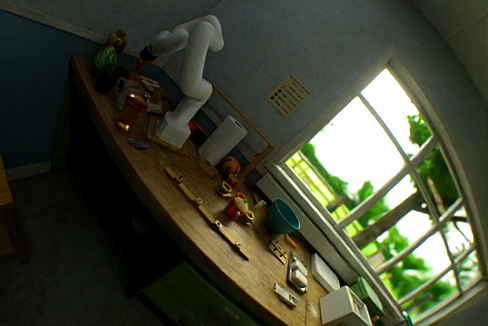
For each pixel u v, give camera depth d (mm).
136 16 581
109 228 965
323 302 623
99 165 909
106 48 482
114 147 459
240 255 536
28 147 550
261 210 902
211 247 472
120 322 610
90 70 534
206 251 447
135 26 627
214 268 439
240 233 625
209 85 596
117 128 489
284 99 874
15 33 220
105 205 894
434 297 9163
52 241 596
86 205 918
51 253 555
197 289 498
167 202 467
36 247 500
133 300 762
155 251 969
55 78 484
